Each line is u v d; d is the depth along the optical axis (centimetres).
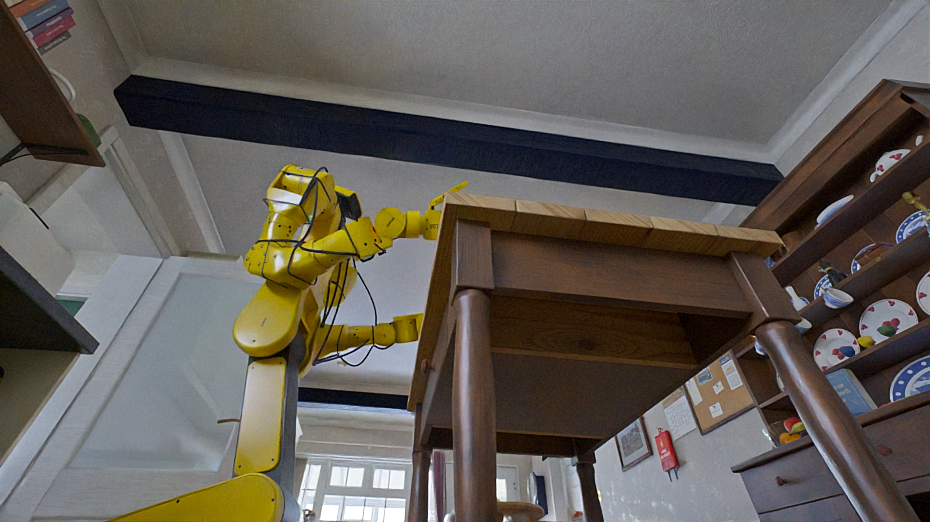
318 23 205.3
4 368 120.4
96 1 194.4
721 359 275.2
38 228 122.1
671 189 246.4
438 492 564.6
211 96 217.1
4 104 153.1
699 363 85.0
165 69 221.9
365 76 224.8
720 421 270.1
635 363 85.2
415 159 234.4
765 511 184.7
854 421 58.1
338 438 596.7
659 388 93.8
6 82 146.9
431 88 229.2
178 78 221.5
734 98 230.2
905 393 174.9
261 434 95.2
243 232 317.4
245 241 324.9
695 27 203.6
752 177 240.6
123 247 264.2
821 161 202.2
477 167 237.6
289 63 220.4
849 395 170.0
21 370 120.6
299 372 122.4
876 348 172.8
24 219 117.6
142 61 220.3
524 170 238.6
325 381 509.6
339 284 152.7
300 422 602.7
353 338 140.4
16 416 113.2
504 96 231.8
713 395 279.0
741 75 220.7
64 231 320.5
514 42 210.1
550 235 75.9
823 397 60.3
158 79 220.0
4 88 148.6
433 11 200.2
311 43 212.5
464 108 236.3
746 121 240.4
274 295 114.2
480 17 201.8
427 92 231.0
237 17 204.2
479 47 212.3
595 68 219.1
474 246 69.0
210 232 315.3
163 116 217.3
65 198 295.3
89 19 191.4
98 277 322.7
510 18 201.9
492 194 284.8
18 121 158.0
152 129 224.3
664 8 197.6
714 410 276.6
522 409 104.4
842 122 191.3
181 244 283.4
